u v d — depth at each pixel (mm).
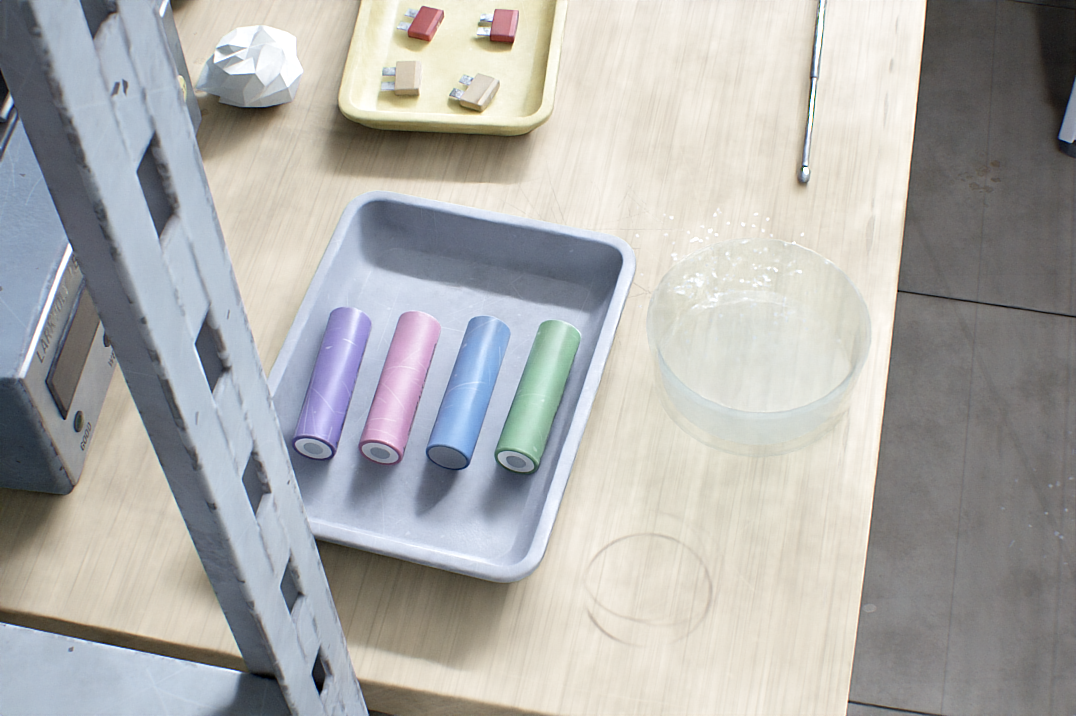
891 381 1641
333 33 834
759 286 735
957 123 1834
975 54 1895
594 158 780
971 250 1732
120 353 373
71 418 663
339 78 816
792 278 737
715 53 817
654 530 667
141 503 681
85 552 669
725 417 696
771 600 647
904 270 1720
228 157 789
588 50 821
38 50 243
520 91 802
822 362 710
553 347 692
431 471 683
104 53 264
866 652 1477
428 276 740
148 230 293
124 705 501
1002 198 1771
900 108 793
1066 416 1611
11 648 513
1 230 649
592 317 723
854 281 735
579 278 735
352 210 738
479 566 635
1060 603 1496
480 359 690
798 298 730
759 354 714
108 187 274
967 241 1739
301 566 423
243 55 788
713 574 655
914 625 1490
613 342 720
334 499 676
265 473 382
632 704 625
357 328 704
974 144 1816
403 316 706
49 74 247
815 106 795
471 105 793
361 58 803
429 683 632
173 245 306
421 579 658
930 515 1554
